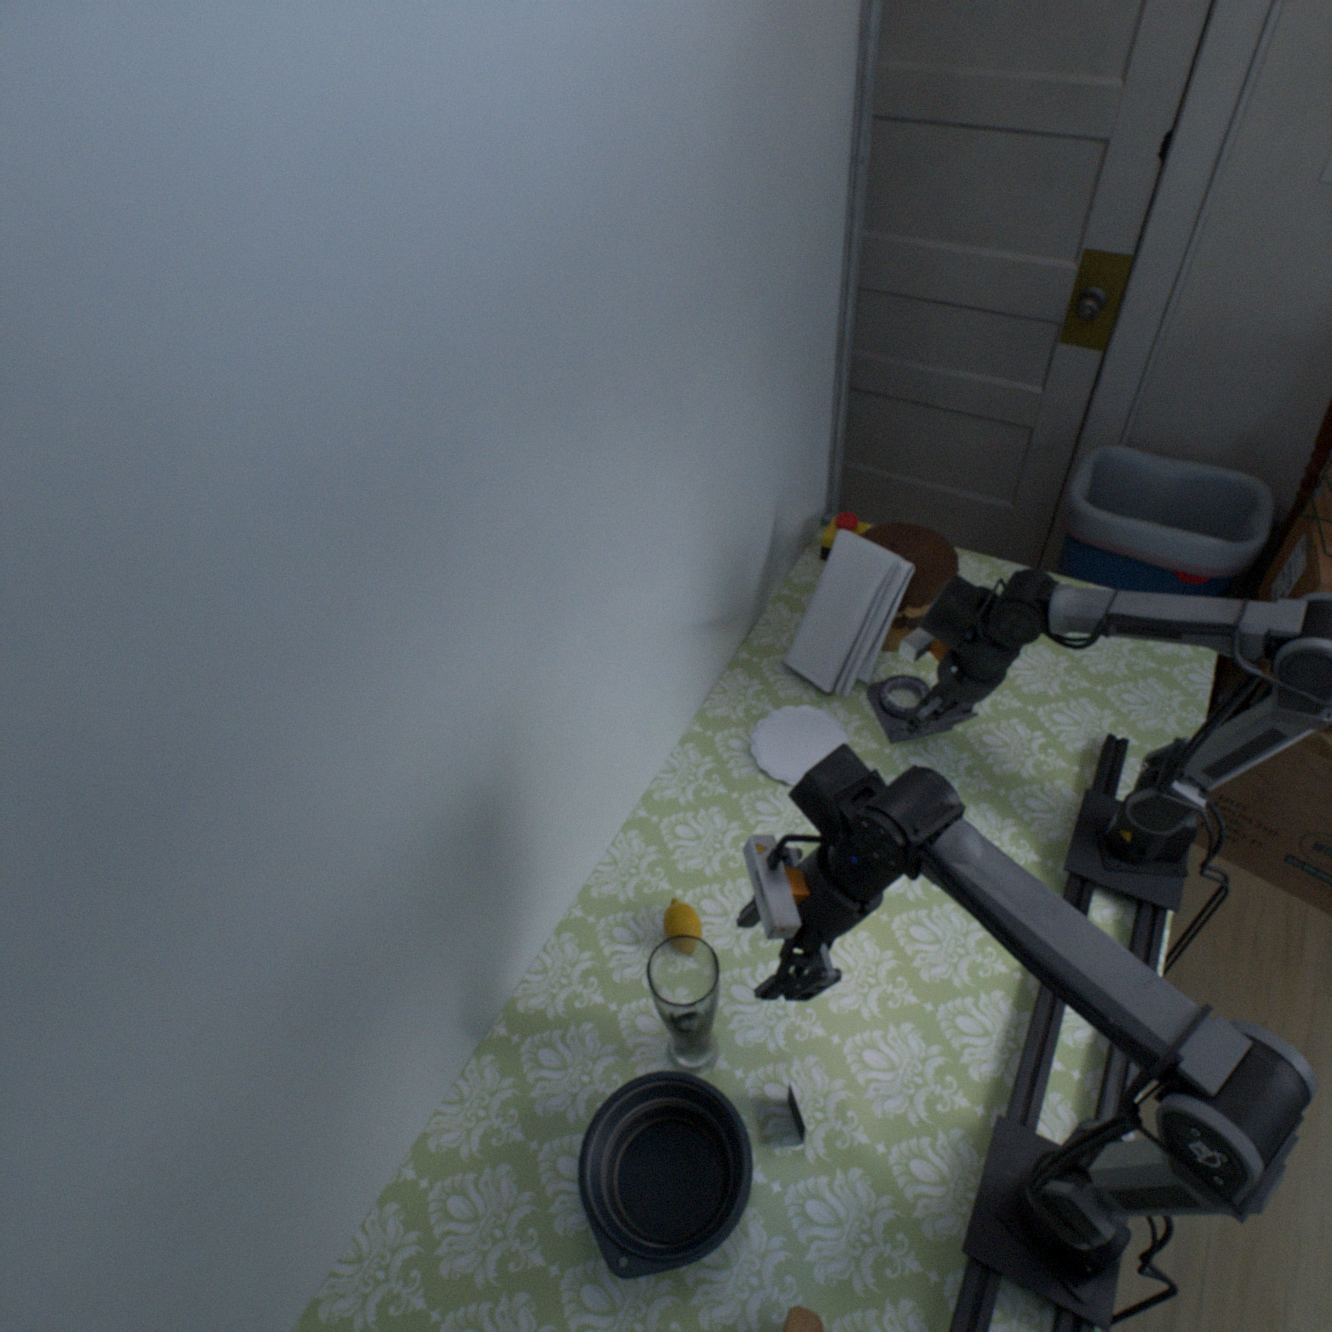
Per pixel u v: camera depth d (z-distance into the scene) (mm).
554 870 1094
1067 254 2046
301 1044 747
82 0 382
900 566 1300
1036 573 987
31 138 381
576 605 937
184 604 518
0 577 424
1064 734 1324
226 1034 661
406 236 581
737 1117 926
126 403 452
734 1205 881
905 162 2084
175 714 535
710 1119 952
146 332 450
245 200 475
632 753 1202
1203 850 2032
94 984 543
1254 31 1620
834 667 1365
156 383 463
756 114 957
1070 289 2082
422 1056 940
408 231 581
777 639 1491
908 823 671
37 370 411
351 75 509
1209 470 2071
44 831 484
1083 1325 821
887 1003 1064
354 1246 921
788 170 1073
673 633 1201
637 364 896
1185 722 1327
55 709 468
